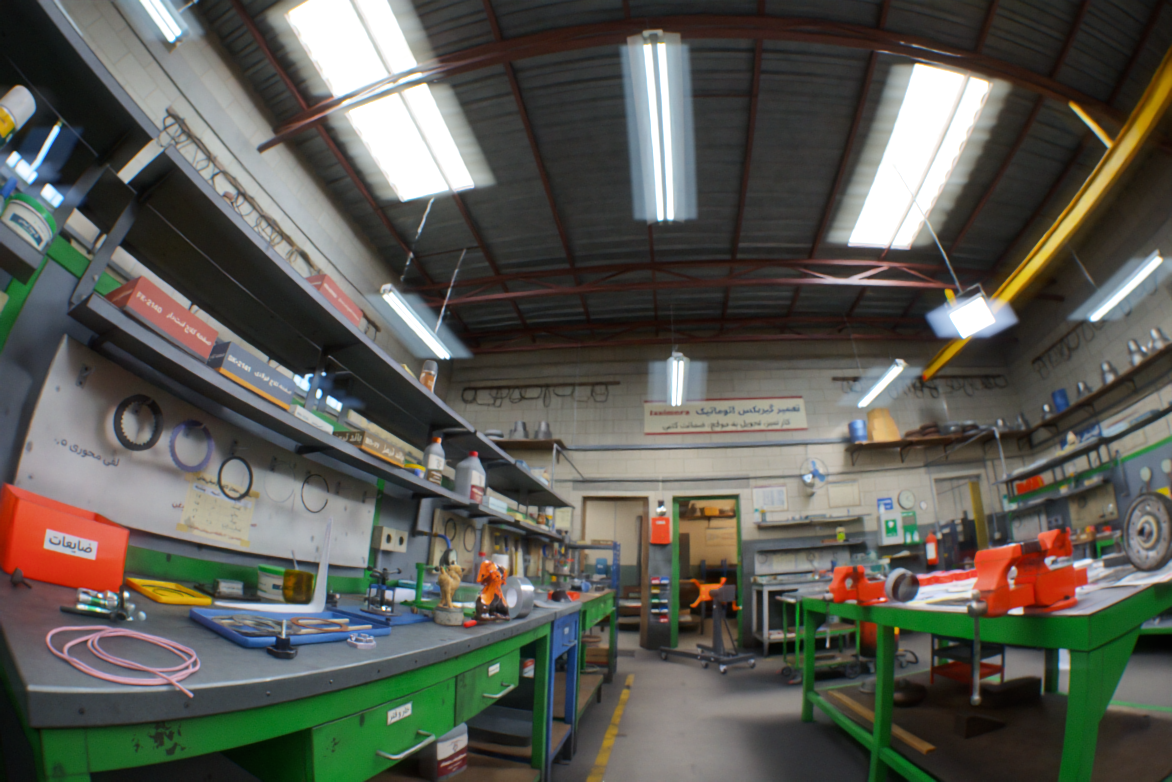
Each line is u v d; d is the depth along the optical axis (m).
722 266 4.828
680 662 4.026
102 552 0.342
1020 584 0.633
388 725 0.519
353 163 3.549
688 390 6.115
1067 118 1.915
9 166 0.685
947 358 4.319
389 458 1.166
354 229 4.364
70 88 0.251
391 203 4.163
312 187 3.581
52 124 0.284
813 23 2.069
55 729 0.086
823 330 6.123
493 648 0.961
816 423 5.575
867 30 1.991
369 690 0.495
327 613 0.725
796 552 4.920
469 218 4.366
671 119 1.863
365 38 2.387
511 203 4.254
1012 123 2.303
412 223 4.481
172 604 0.439
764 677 3.150
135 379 0.553
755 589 4.820
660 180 2.224
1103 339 3.052
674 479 5.596
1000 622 0.681
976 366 5.347
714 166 3.634
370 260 4.725
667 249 4.807
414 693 0.610
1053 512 2.420
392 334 5.270
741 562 5.107
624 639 5.592
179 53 1.624
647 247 4.831
